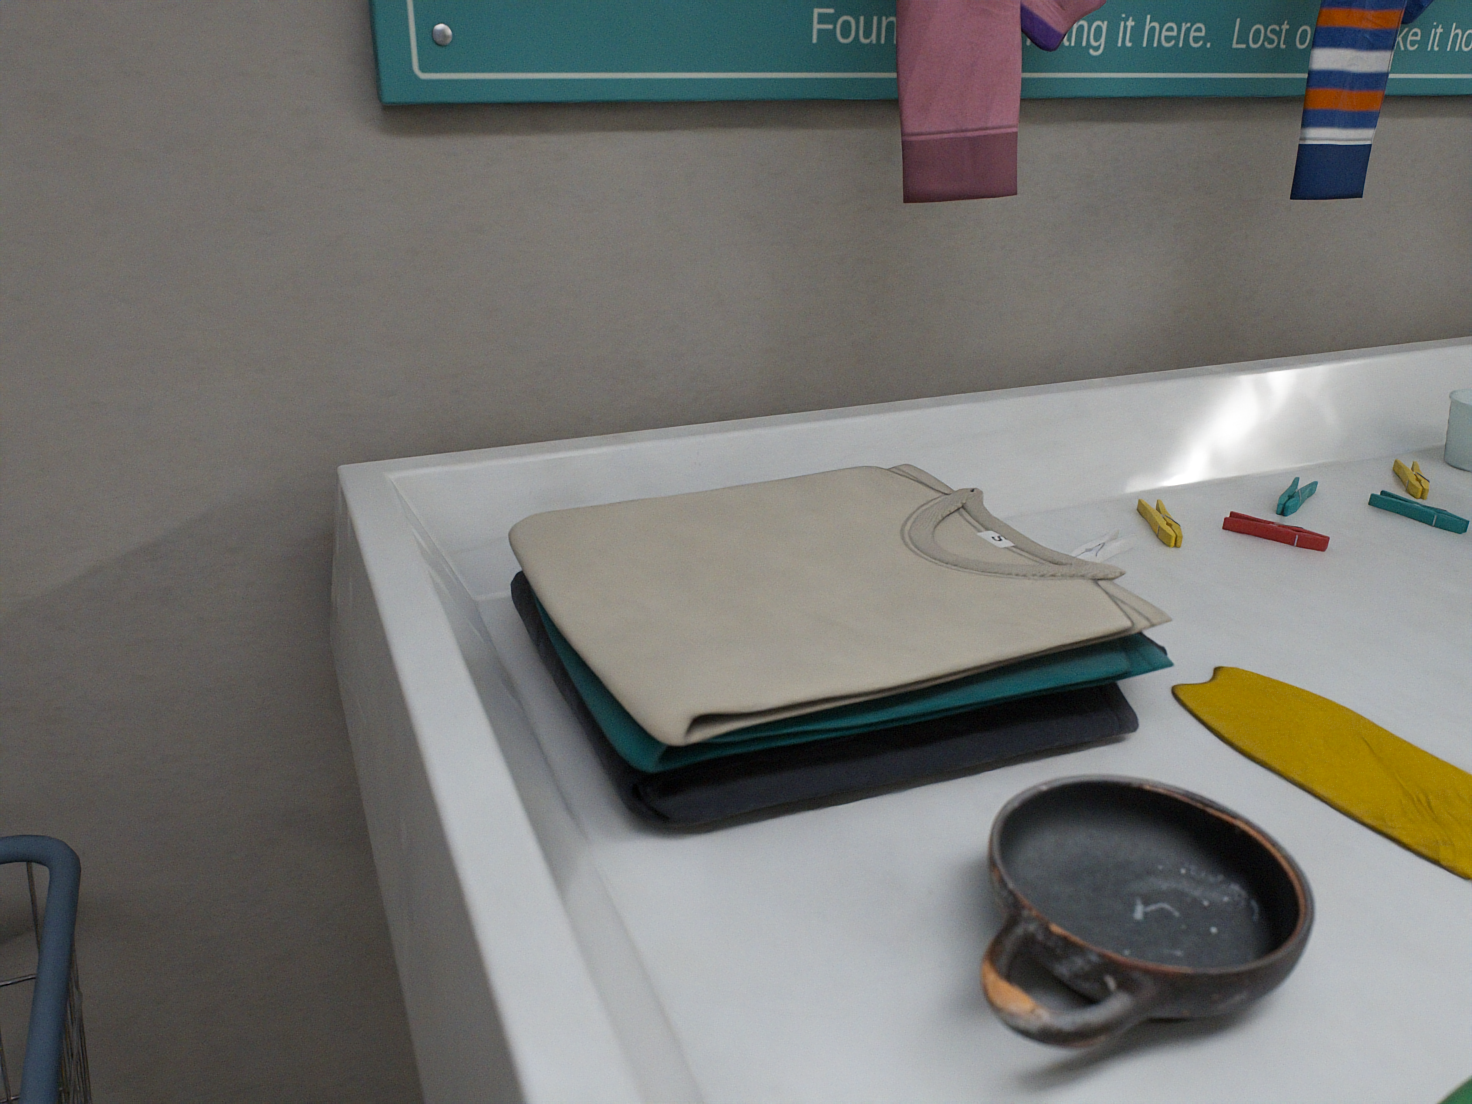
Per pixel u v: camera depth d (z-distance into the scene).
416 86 0.721
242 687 0.848
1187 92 0.938
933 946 0.488
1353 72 0.887
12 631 0.772
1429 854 0.543
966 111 0.776
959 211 0.922
